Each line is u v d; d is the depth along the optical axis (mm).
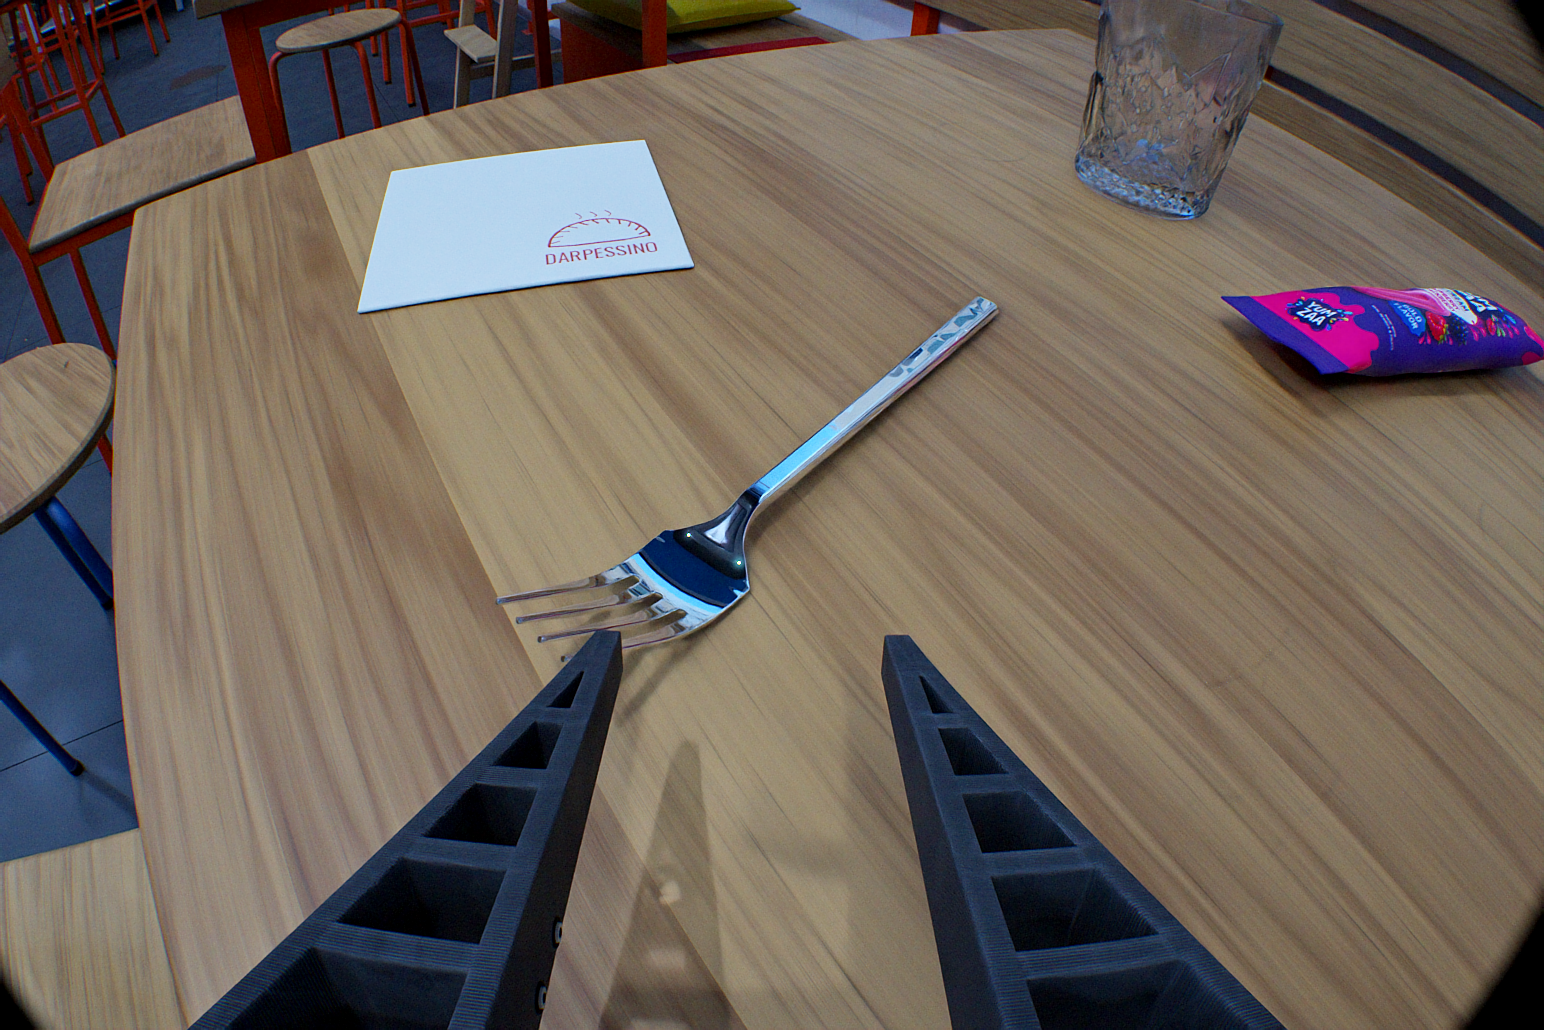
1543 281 596
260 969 56
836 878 142
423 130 380
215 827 137
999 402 241
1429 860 136
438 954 62
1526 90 531
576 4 1545
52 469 590
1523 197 585
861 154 367
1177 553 201
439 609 180
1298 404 251
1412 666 174
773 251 297
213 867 131
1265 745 161
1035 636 182
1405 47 642
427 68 2667
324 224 309
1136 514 210
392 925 72
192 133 1130
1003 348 261
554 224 303
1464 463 235
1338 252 346
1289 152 448
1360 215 388
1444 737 158
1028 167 372
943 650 179
